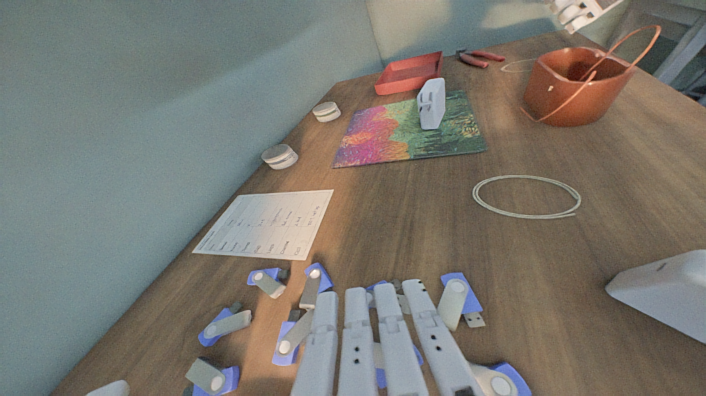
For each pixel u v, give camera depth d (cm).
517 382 13.6
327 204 32.2
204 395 18.1
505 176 26.4
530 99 34.5
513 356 15.1
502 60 50.4
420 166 32.5
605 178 22.7
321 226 29.4
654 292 12.4
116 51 28.2
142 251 30.6
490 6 102.6
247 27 46.3
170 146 33.6
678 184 20.2
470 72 52.1
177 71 34.5
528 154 28.1
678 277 10.7
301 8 62.9
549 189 23.6
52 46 23.7
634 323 14.6
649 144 24.1
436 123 36.4
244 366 19.6
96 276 26.6
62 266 24.3
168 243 33.4
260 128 49.4
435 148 34.0
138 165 30.2
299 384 8.9
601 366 13.7
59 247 24.1
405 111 46.2
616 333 14.5
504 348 15.5
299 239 28.8
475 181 27.4
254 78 47.9
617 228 19.0
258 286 25.3
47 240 23.4
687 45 69.3
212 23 39.5
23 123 22.1
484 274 19.4
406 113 45.4
